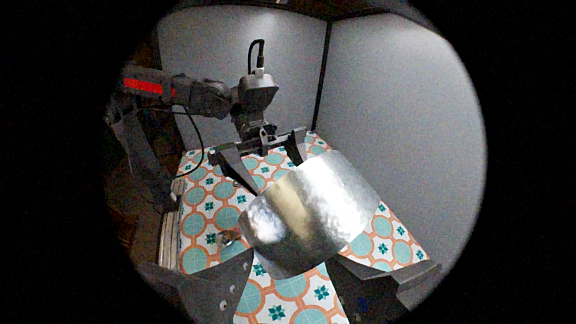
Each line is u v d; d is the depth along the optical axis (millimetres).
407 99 334
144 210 1015
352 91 550
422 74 260
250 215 94
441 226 260
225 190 487
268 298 229
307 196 86
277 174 587
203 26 338
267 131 218
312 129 917
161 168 287
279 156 686
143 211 1001
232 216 407
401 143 393
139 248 690
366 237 378
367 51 406
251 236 94
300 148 207
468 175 190
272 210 87
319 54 620
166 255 230
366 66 439
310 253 71
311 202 84
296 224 80
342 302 53
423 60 239
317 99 786
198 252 288
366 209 84
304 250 73
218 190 481
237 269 64
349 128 628
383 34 315
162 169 283
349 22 414
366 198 91
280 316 195
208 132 648
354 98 552
